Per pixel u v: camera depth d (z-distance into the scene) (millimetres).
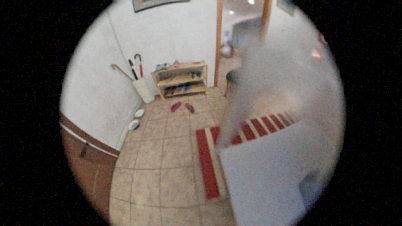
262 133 835
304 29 571
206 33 883
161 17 613
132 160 657
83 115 335
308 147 429
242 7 1629
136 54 865
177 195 487
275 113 1041
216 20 750
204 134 868
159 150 753
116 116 754
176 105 1137
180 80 1162
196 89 1342
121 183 477
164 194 484
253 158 471
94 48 335
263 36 72
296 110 65
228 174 421
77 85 257
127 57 859
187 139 839
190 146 784
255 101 1258
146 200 427
